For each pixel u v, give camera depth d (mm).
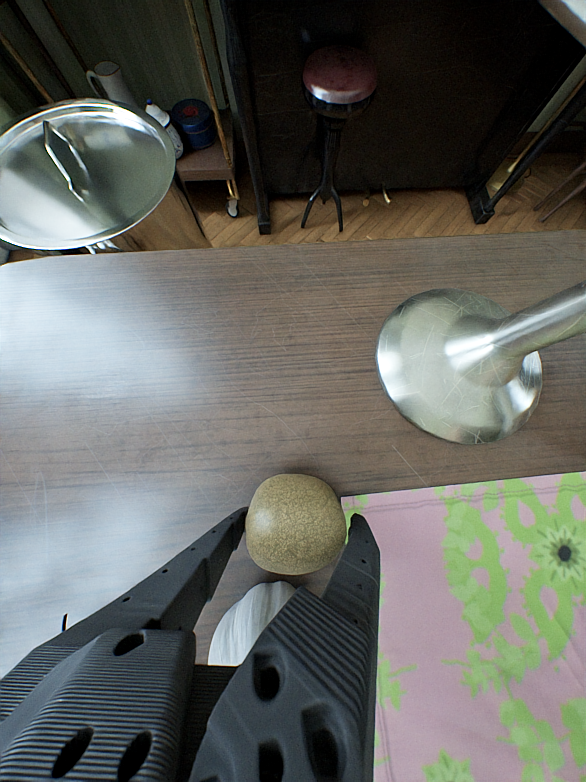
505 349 93
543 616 103
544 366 132
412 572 106
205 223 1065
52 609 100
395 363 120
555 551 109
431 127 856
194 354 128
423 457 119
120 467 114
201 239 628
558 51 699
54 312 132
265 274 142
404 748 92
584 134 1156
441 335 114
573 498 115
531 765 92
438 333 115
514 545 110
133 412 120
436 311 121
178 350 129
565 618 103
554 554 109
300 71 695
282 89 729
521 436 122
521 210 1131
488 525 111
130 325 131
